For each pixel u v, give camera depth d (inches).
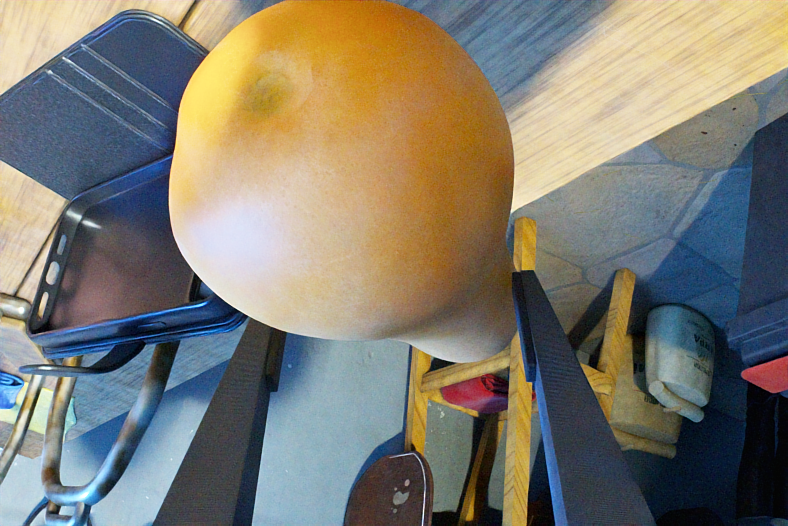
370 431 89.04
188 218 5.98
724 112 61.79
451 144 5.55
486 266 6.39
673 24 9.37
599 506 5.59
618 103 10.82
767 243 56.48
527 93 11.02
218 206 5.73
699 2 8.98
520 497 71.11
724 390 110.84
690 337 88.84
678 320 88.98
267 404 7.15
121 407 31.78
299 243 5.50
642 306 93.28
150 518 74.85
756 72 9.74
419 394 88.82
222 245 5.80
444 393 88.47
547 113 11.31
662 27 9.45
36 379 26.67
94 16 11.20
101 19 11.24
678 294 89.00
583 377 6.69
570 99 10.95
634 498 5.62
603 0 9.28
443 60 5.76
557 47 10.13
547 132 11.68
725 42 9.43
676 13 9.21
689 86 10.24
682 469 111.44
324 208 5.42
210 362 24.18
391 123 5.42
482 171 5.74
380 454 88.85
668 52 9.79
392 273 5.66
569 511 5.58
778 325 52.08
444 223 5.60
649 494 106.97
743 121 62.20
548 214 79.80
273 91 5.78
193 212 5.93
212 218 5.79
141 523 74.30
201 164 5.90
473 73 5.93
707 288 86.61
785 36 9.11
